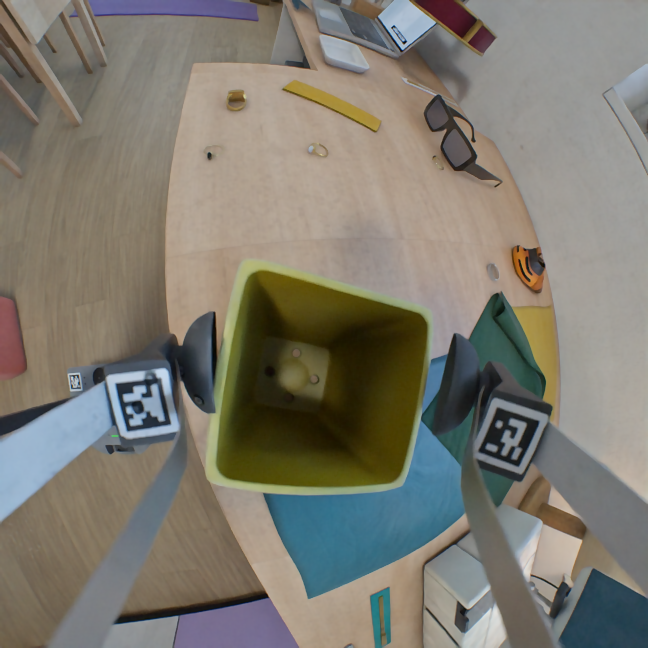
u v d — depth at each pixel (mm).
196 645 379
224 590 649
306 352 176
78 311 649
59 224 620
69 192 637
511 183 366
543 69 210
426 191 248
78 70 611
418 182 246
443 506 209
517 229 331
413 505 196
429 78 405
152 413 52
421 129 275
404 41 328
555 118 239
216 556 686
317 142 208
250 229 177
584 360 305
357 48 294
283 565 147
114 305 715
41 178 570
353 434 142
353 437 141
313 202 197
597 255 256
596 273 265
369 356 149
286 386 167
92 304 677
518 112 302
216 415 76
